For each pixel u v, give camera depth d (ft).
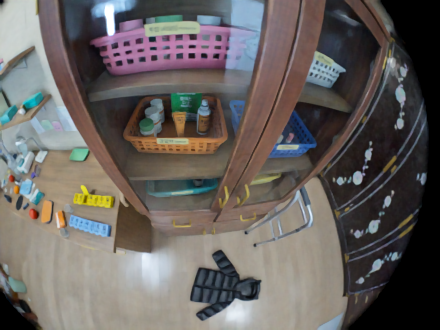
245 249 3.457
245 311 2.138
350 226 2.557
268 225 3.881
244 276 2.917
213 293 2.537
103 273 2.735
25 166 1.957
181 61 0.784
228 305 2.279
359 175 2.626
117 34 0.553
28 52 0.823
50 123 1.994
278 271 2.855
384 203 1.273
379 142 1.774
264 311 2.016
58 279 2.040
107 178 2.212
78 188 2.032
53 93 1.585
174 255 3.382
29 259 1.937
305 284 2.293
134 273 2.920
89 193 2.002
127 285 2.636
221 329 1.777
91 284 2.378
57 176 2.126
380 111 1.603
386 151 1.467
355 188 2.739
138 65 0.762
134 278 2.818
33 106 1.335
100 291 2.302
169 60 0.769
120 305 2.138
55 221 1.565
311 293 1.962
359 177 2.616
